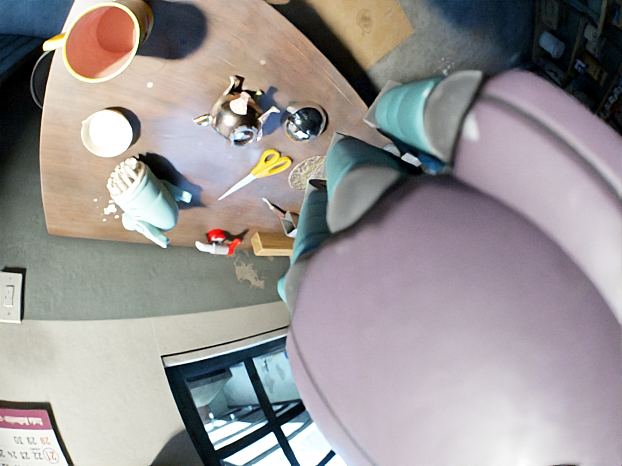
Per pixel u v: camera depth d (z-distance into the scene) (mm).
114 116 220
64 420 151
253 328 692
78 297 323
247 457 3962
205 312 595
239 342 628
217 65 243
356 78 1190
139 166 299
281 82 314
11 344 124
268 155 465
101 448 178
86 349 287
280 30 226
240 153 427
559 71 807
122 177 274
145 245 540
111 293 401
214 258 720
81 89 150
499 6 575
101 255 417
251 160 458
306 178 591
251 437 582
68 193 269
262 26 211
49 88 106
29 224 251
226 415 3762
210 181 461
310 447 3294
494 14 662
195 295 596
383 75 1214
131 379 338
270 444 3955
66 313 282
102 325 348
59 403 165
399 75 1236
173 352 458
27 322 184
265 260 909
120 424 252
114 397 281
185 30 172
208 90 275
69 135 190
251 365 775
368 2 692
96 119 203
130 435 252
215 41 207
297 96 352
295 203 688
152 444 274
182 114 291
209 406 4083
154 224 361
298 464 609
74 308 304
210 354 536
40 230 279
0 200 167
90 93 165
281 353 3493
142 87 213
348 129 475
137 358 378
